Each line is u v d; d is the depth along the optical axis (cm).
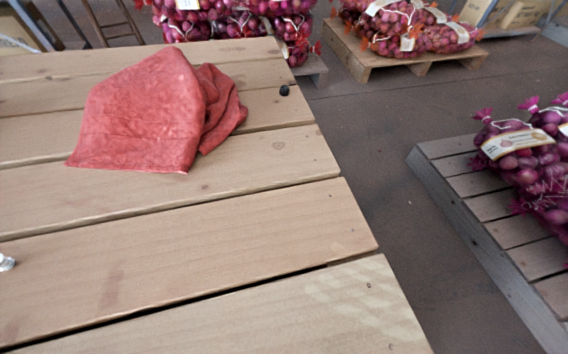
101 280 23.6
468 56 186.5
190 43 56.4
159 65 36.6
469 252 101.1
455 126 153.2
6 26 138.0
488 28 227.0
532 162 84.5
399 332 21.8
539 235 91.5
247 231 27.4
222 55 53.2
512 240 89.8
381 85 180.7
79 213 28.0
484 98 174.6
